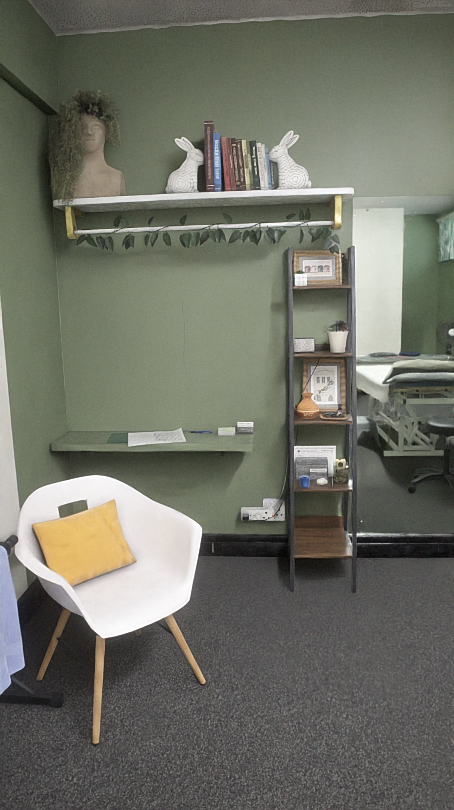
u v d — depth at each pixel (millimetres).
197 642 2424
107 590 2060
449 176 2818
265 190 2672
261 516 3143
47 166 2927
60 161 2659
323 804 1588
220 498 3227
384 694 2055
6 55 2293
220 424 3149
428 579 2916
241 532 3253
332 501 3175
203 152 2897
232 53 2797
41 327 2860
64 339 3135
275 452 3152
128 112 2890
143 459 3223
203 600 2778
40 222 2843
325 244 2757
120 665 2272
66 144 2660
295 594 2813
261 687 2120
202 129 2876
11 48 2337
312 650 2344
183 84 2843
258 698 2059
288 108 2824
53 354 3022
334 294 2972
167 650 2370
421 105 2767
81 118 2695
